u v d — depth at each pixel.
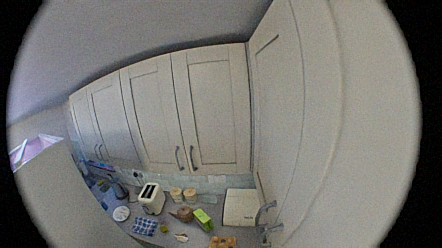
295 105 0.179
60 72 0.249
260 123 0.470
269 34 0.228
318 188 0.110
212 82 0.534
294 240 0.133
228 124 0.580
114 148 0.700
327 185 0.099
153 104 0.584
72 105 0.646
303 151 0.158
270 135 0.352
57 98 0.594
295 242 0.127
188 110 0.570
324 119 0.109
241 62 0.492
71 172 0.206
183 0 0.195
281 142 0.267
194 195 0.994
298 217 0.138
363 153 0.054
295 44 0.142
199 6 0.232
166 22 0.286
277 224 0.218
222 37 0.497
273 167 0.322
